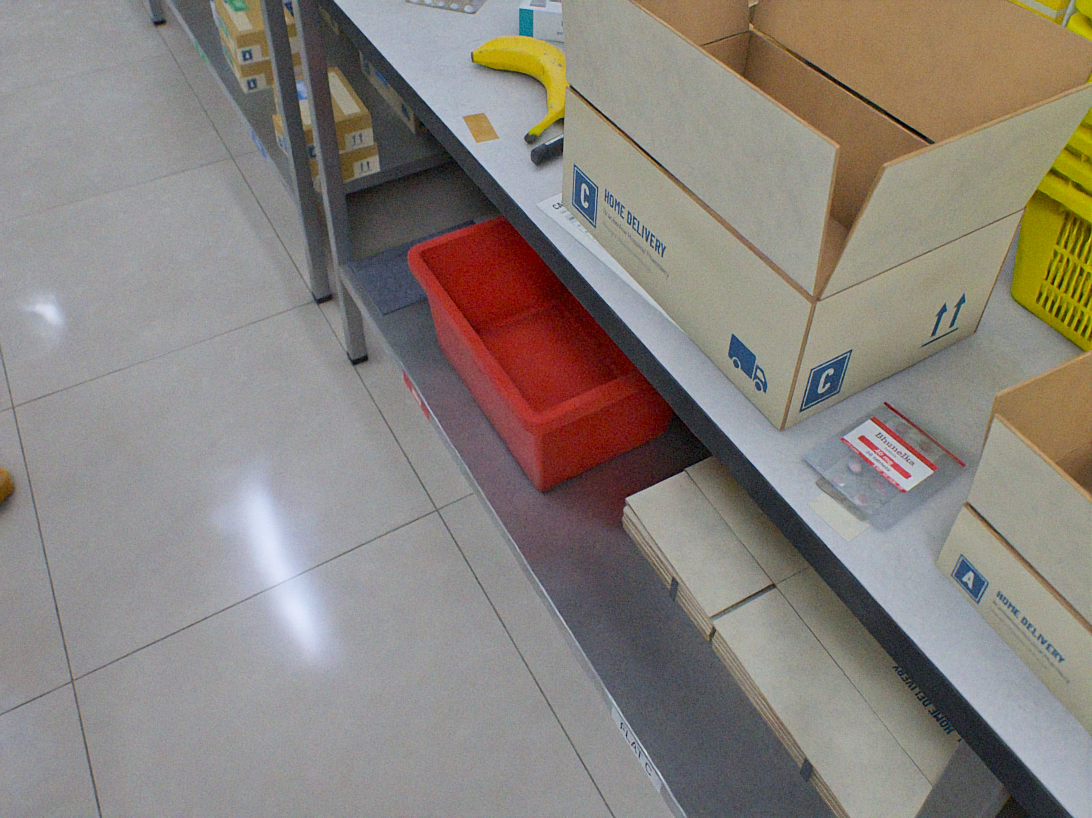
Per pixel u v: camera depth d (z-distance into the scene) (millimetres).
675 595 1183
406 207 2184
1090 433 563
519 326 1548
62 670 1376
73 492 1601
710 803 1020
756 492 632
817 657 1086
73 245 2074
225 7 2089
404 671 1375
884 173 501
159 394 1762
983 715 508
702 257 663
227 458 1655
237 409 1736
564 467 1296
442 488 1610
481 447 1370
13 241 2083
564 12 714
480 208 2183
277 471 1635
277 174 1888
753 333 638
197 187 2233
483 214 2167
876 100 730
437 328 1468
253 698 1346
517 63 980
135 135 2391
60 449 1667
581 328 1540
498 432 1377
